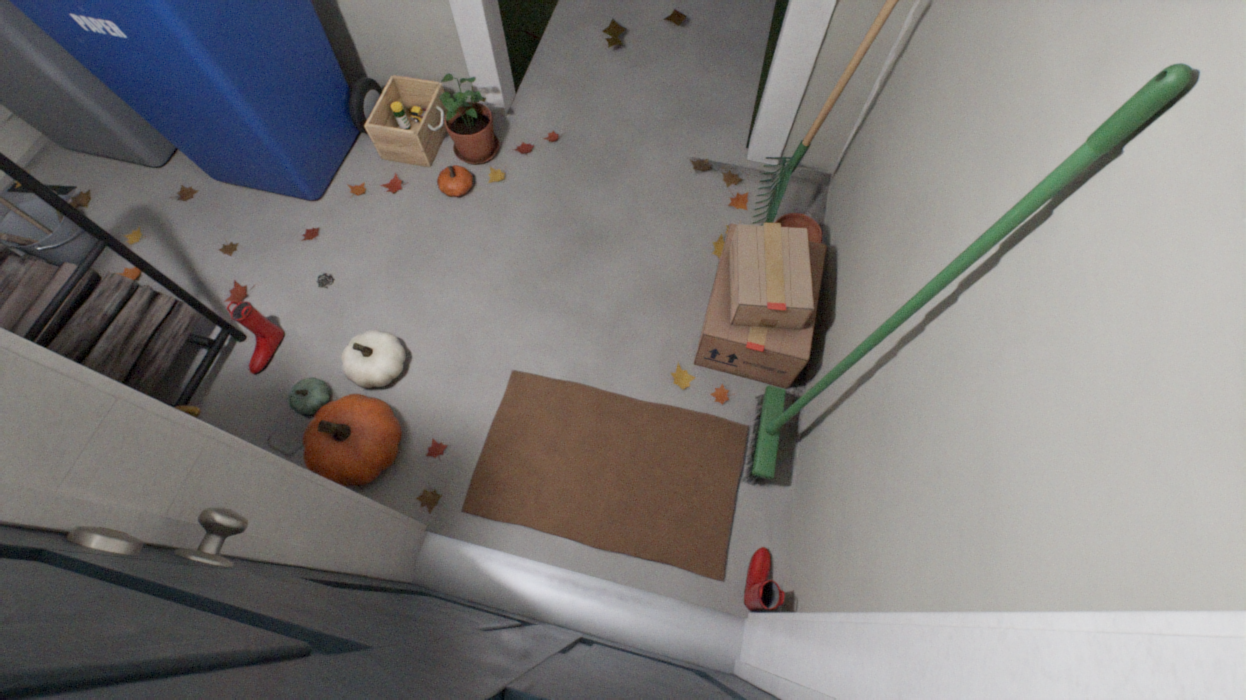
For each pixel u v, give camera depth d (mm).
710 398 1774
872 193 1546
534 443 1707
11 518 521
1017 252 781
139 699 195
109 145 2054
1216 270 480
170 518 698
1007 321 765
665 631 1493
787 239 1608
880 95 1697
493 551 1581
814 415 1623
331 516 1085
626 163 2179
